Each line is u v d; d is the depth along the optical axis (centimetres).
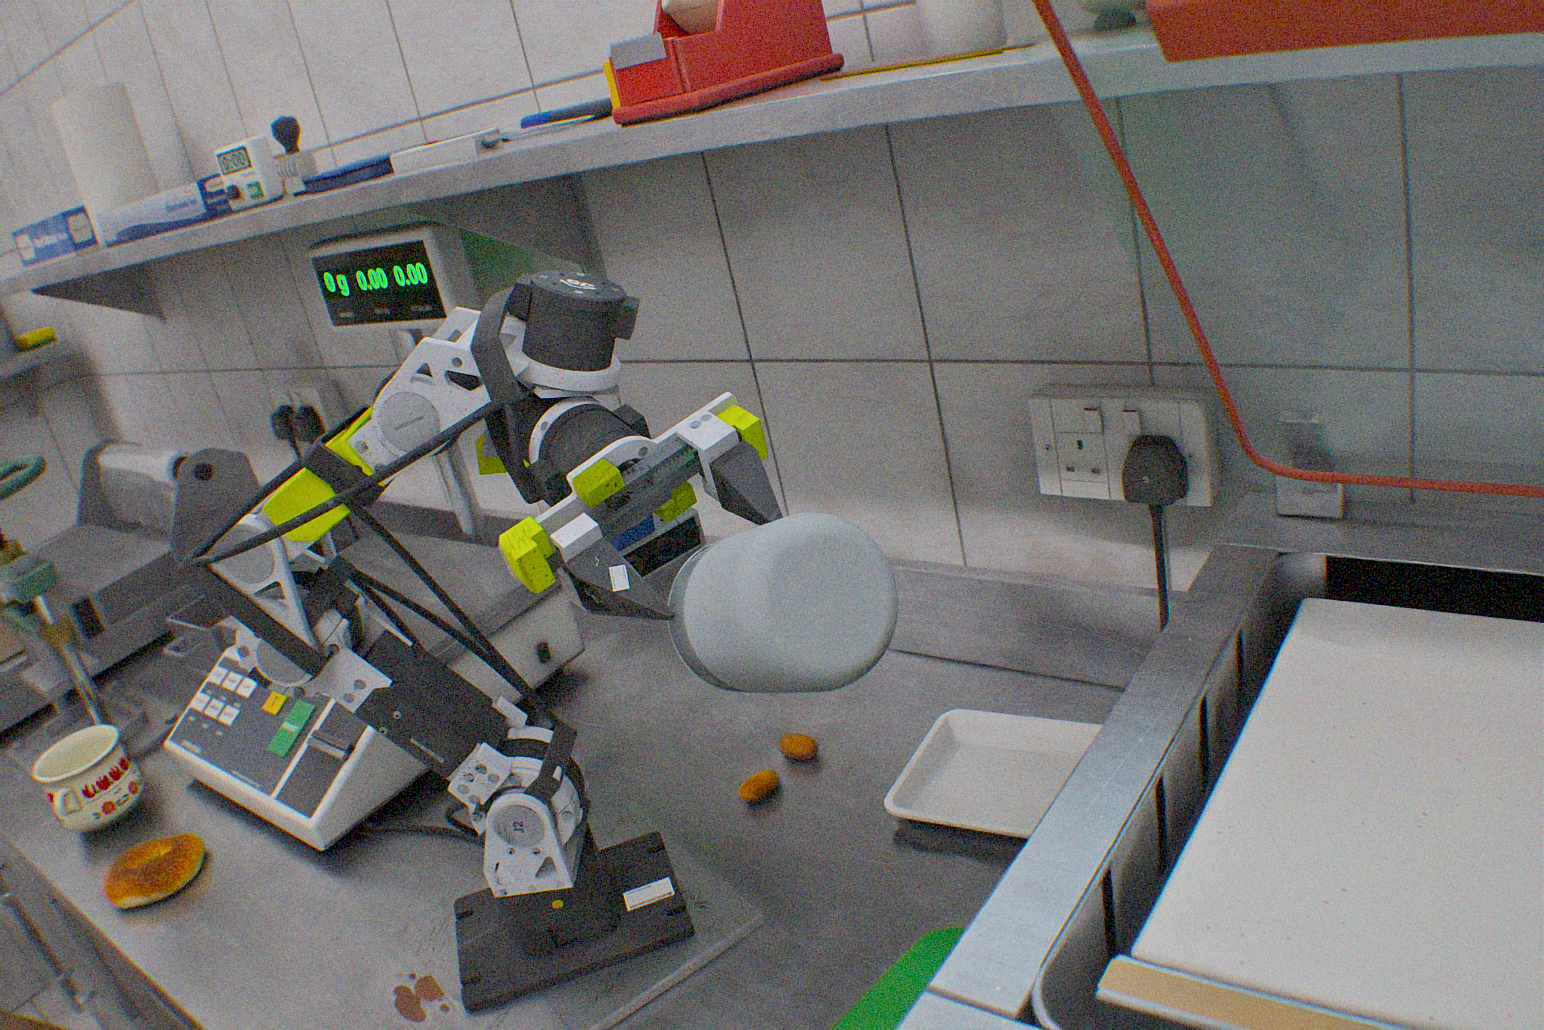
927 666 110.6
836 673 51.6
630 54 73.6
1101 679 100.8
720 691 114.8
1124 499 89.5
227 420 187.8
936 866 84.9
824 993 75.6
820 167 96.6
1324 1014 33.6
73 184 187.7
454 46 115.5
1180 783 48.5
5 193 210.0
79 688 122.1
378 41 122.1
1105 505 95.2
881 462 107.5
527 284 65.1
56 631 118.5
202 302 174.9
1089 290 87.3
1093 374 90.4
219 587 69.3
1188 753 49.0
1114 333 87.7
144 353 198.2
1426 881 39.2
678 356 116.9
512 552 59.1
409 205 99.1
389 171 103.1
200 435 197.8
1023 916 40.6
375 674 73.7
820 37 83.5
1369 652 52.9
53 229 155.5
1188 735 48.7
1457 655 50.8
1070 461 91.0
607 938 82.3
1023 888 41.9
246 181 117.6
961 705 103.4
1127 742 48.3
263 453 184.5
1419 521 58.7
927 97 62.0
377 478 62.2
